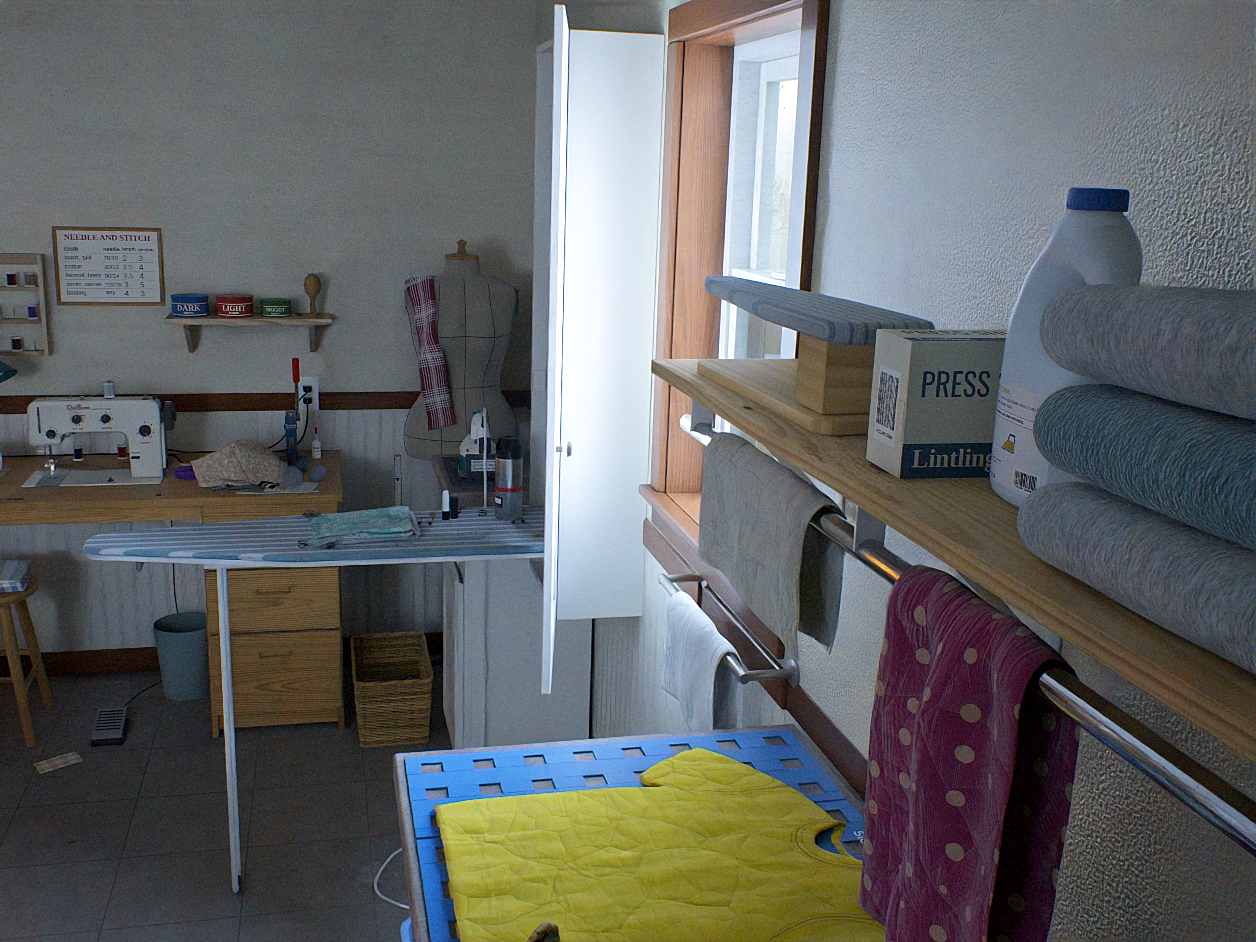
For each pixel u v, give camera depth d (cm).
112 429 364.7
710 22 217.8
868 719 164.8
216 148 386.3
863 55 161.3
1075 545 76.7
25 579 364.3
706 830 154.3
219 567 267.5
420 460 424.8
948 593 97.4
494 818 155.4
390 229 404.2
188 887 296.4
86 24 369.7
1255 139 94.0
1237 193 96.0
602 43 250.0
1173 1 102.6
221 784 345.6
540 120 288.3
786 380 145.9
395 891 297.8
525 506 318.5
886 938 102.2
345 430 416.5
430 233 407.5
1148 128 106.2
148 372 397.5
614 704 312.8
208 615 361.9
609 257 260.8
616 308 263.7
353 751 367.6
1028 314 96.7
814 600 133.4
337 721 386.9
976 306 135.0
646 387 269.4
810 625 133.7
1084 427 75.9
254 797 339.2
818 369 125.8
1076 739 87.3
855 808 163.3
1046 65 120.8
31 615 407.2
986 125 132.0
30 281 379.2
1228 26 96.4
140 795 338.1
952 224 139.7
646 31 267.0
